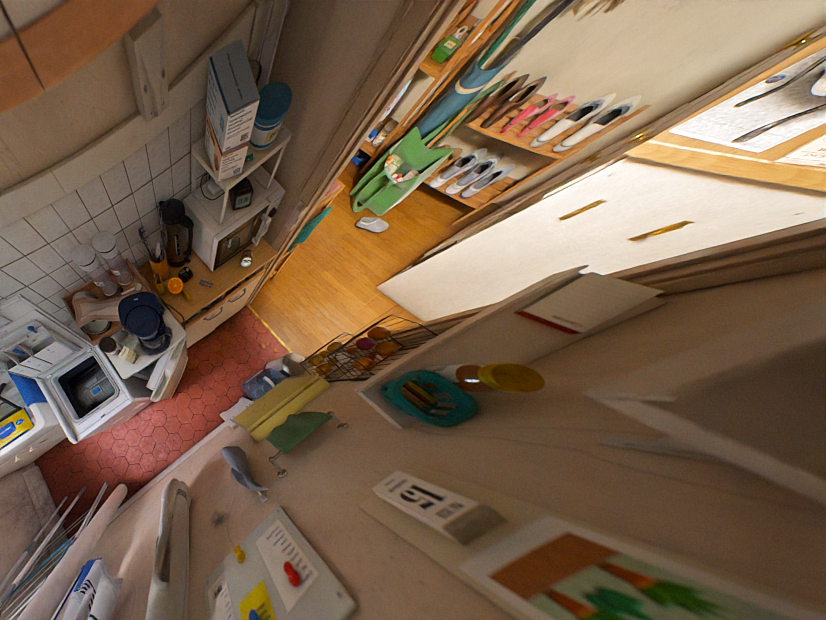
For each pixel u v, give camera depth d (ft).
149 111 2.201
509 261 4.864
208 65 2.404
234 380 6.112
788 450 1.007
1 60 1.092
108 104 2.143
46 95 1.924
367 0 2.266
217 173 2.580
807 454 1.005
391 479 1.492
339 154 2.701
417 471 1.521
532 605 1.007
